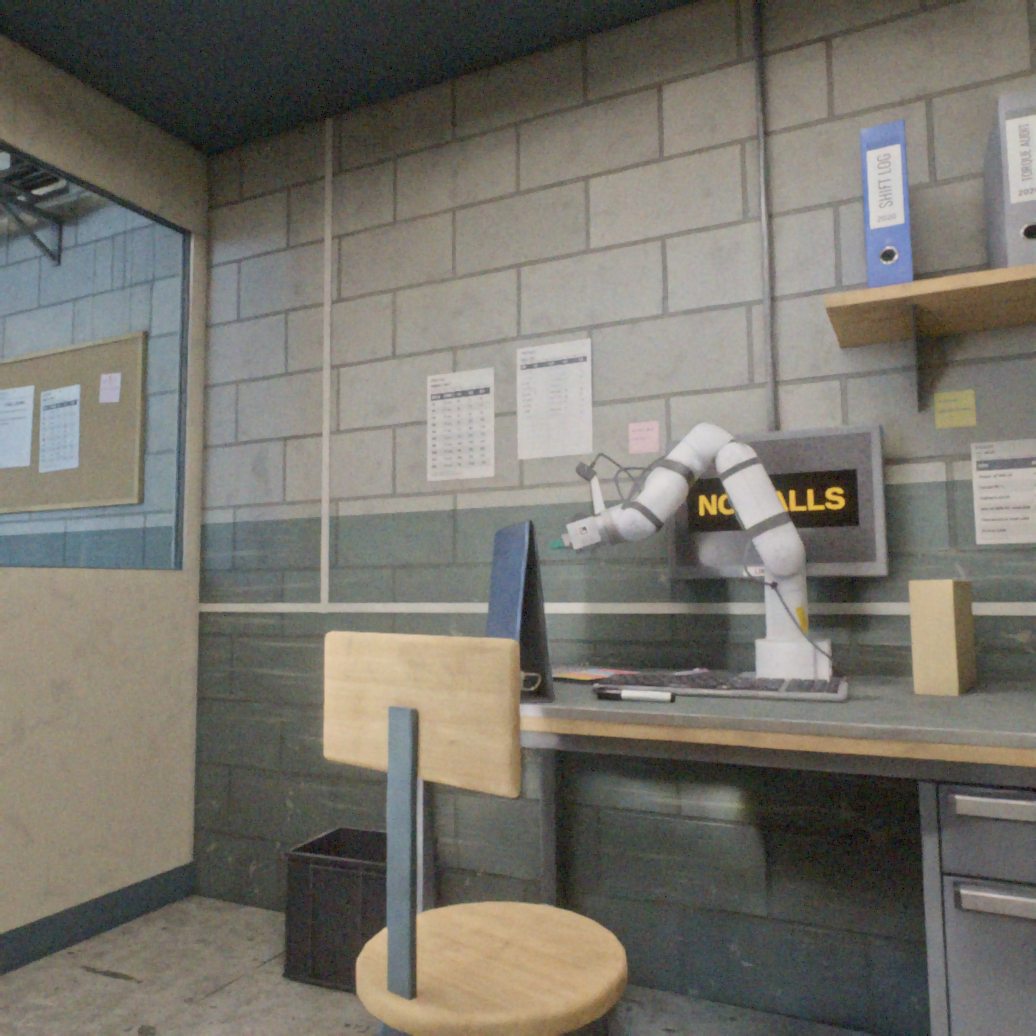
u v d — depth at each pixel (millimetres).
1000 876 1105
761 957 1856
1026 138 1483
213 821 2581
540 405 2194
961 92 1808
